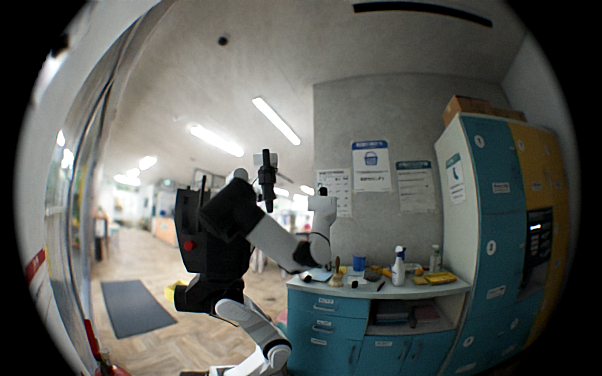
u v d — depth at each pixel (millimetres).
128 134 2024
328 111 1402
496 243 389
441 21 449
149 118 1768
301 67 1293
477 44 418
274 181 754
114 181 5367
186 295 433
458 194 677
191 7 509
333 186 1279
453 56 701
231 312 477
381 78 1231
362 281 779
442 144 827
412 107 1086
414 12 485
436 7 340
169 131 2264
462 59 671
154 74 1037
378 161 1162
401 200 1052
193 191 477
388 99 1184
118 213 5560
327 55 1129
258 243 393
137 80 1005
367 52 1023
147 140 2420
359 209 1171
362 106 1276
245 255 529
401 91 1139
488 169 458
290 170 4672
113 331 475
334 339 660
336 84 1415
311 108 1949
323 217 576
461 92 868
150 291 1466
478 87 763
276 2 627
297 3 641
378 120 1202
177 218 441
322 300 733
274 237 395
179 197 452
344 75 1351
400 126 1119
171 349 695
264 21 788
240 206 386
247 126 2387
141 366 357
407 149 1078
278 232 408
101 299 721
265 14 725
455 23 387
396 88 1161
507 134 383
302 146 3108
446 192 837
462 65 732
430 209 949
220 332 1154
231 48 1013
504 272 322
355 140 1262
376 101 1228
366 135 1229
